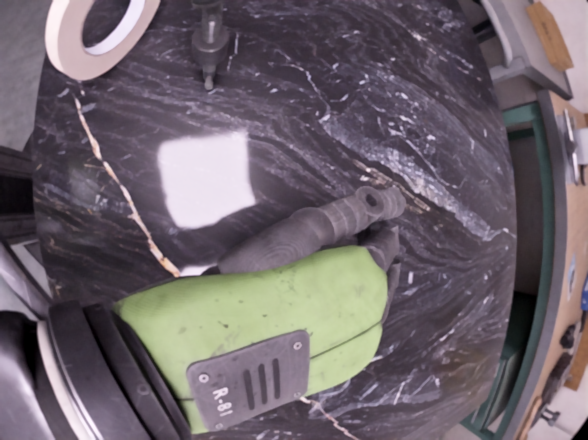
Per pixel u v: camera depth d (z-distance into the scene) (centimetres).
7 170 40.6
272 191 25.3
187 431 5.3
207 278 8.2
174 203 23.1
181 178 23.2
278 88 25.3
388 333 29.1
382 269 10.5
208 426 6.2
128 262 21.9
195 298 7.2
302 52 26.0
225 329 6.9
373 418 29.4
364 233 16.1
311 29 26.2
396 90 29.0
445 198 31.0
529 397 40.7
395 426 30.8
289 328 7.8
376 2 28.8
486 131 34.2
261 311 7.6
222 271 8.9
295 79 25.8
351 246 10.8
